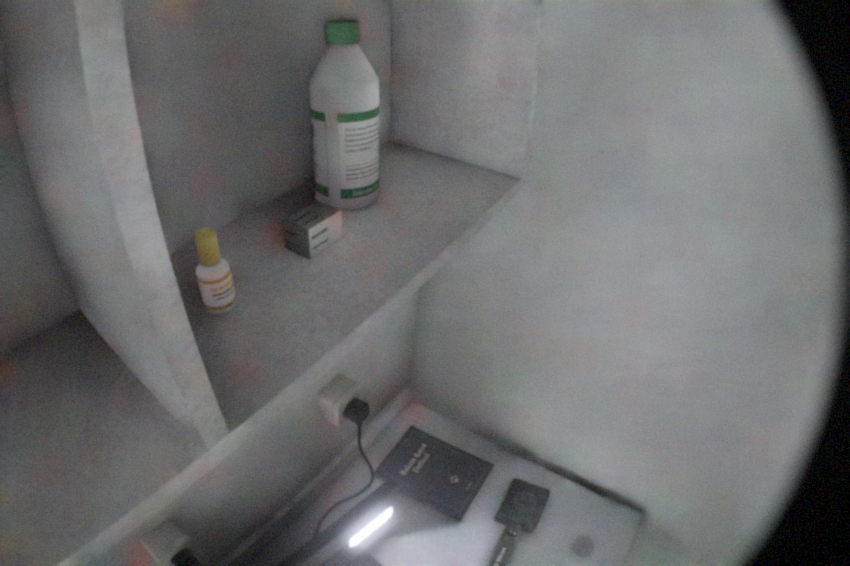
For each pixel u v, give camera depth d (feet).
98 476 0.710
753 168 1.284
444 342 3.038
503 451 2.954
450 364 3.099
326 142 1.406
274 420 2.154
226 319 1.102
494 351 2.776
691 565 2.243
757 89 1.125
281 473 2.404
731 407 1.729
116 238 0.539
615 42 1.497
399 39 1.790
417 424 3.214
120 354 0.949
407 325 3.028
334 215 1.322
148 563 1.694
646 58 1.436
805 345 1.293
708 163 1.441
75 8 0.354
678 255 1.717
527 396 2.755
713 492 1.950
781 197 1.221
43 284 1.017
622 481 2.480
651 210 1.733
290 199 1.622
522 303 2.472
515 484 2.594
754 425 1.631
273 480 2.361
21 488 0.647
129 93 0.454
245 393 0.909
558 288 2.268
